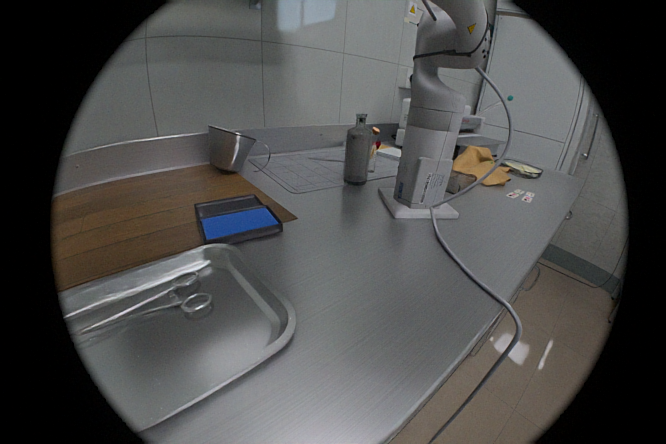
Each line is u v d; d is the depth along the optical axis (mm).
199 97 610
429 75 373
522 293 1574
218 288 267
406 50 976
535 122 1275
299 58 728
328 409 172
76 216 371
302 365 201
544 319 1375
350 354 213
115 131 520
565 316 1394
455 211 463
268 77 699
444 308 266
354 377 195
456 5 238
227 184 529
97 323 195
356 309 258
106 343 191
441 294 285
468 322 250
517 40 1187
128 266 280
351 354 213
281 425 159
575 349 1172
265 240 357
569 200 631
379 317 250
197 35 538
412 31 949
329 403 175
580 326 1316
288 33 672
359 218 437
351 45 815
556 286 1649
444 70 1187
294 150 834
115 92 482
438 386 197
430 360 211
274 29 643
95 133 490
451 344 226
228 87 644
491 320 255
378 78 954
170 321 223
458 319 253
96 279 257
